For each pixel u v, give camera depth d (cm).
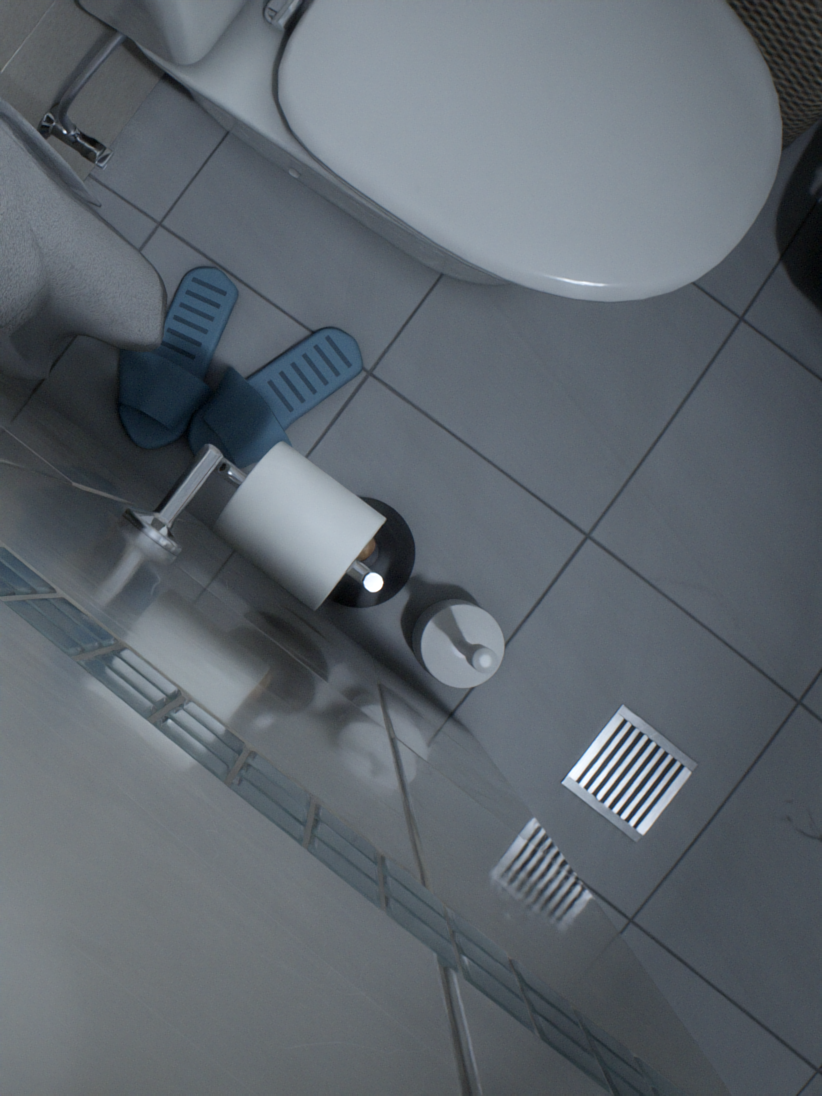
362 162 114.7
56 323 118.8
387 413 156.1
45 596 40.0
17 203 72.7
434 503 153.6
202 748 34.4
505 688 149.2
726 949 138.7
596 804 144.5
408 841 43.6
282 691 58.3
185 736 34.4
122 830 22.9
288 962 22.2
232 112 123.3
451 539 152.6
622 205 107.7
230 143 164.5
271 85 122.3
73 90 134.8
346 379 155.8
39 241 92.3
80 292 103.1
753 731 140.5
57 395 167.7
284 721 49.9
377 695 98.1
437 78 113.0
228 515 90.2
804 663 139.6
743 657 141.9
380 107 114.3
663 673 144.2
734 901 139.1
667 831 142.2
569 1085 27.0
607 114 108.6
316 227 160.5
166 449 163.2
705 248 105.7
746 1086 135.8
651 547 146.1
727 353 145.4
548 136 109.9
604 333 149.8
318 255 160.2
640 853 142.8
